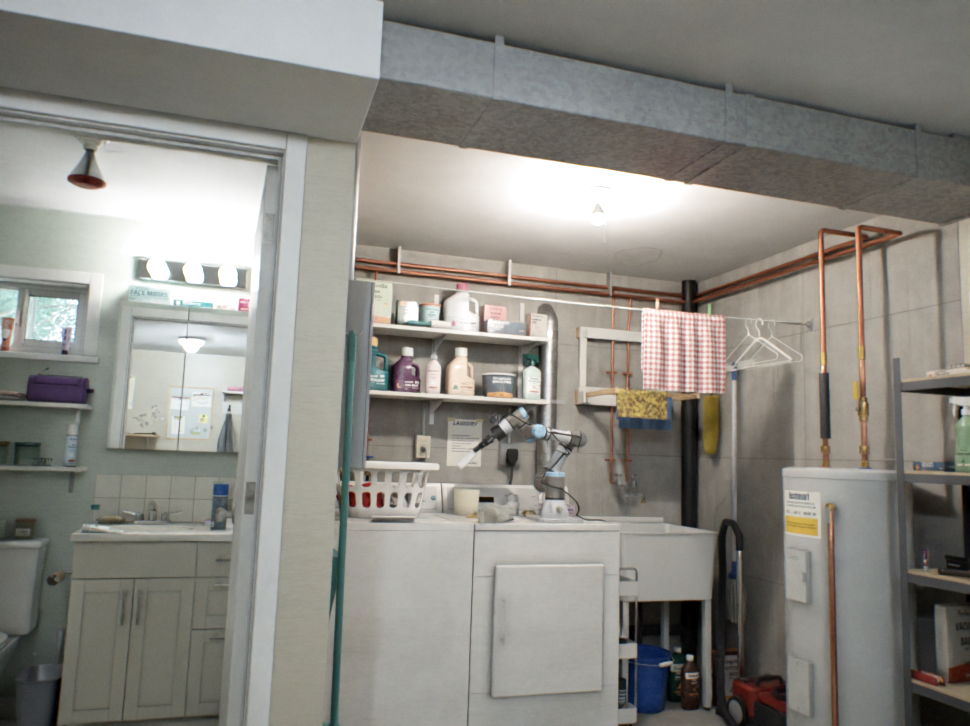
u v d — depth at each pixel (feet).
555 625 10.268
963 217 8.722
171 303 11.647
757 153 7.172
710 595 12.102
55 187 10.490
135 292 11.378
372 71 5.825
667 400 13.377
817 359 11.444
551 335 13.347
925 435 9.528
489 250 12.915
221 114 6.551
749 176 7.747
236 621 6.650
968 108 7.315
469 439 13.051
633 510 13.861
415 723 9.645
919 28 6.026
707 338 10.960
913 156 7.617
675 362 10.754
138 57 5.638
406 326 12.022
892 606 8.635
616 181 9.537
